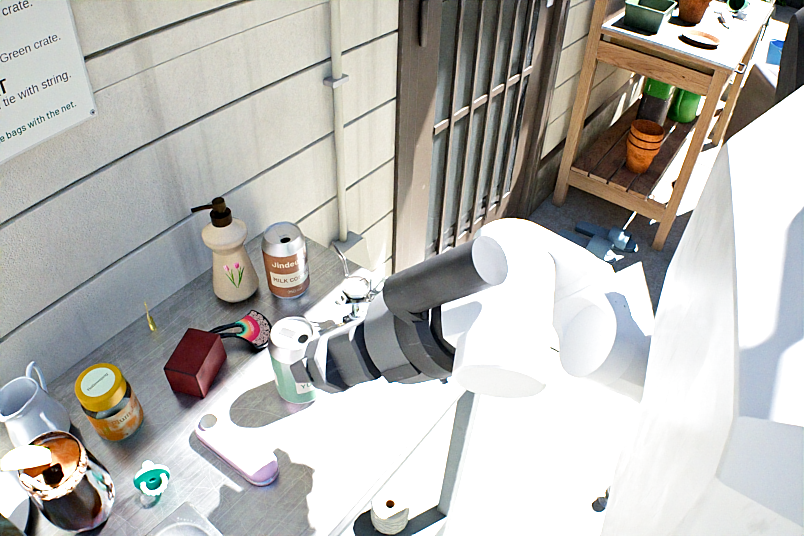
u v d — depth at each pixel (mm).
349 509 645
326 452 700
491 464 1559
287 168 1037
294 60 927
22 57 558
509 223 415
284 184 1050
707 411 159
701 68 1814
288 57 912
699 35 1885
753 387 135
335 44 960
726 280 182
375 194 1326
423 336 430
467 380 394
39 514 608
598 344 428
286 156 1020
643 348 425
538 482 1519
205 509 635
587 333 445
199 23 743
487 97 1598
